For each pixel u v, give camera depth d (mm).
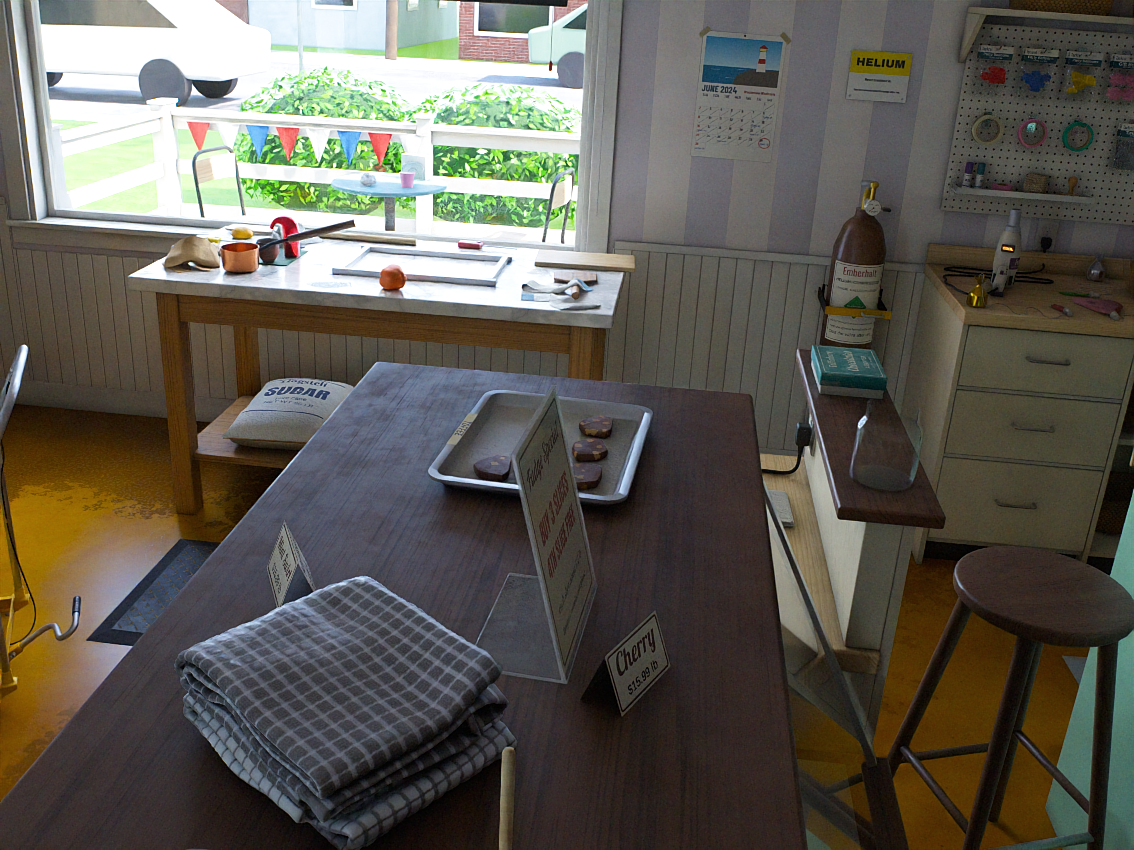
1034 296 3487
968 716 2855
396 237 3871
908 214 3816
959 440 3442
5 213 4205
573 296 3275
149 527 3587
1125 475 3845
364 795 621
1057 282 3683
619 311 4063
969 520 3538
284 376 4323
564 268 3669
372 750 623
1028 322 3259
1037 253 3783
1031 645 1928
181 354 3464
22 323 4373
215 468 4032
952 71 3626
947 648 2148
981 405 3392
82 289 4285
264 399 3787
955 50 3601
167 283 3312
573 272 3585
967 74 3604
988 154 3689
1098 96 3580
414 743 640
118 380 4415
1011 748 2360
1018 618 1915
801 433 1994
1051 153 3664
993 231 3803
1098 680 2010
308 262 3578
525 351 4165
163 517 3657
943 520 1419
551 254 3769
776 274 3943
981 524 3539
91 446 4156
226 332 4281
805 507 1924
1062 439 3401
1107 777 2061
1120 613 1948
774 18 3631
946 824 2474
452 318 3321
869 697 1542
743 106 3746
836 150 3765
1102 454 3404
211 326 4279
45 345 4396
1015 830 2464
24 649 2919
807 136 3759
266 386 3938
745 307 4002
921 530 3588
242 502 3789
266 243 3484
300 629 716
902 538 1446
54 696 2740
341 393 3914
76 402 4469
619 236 3965
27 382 4462
